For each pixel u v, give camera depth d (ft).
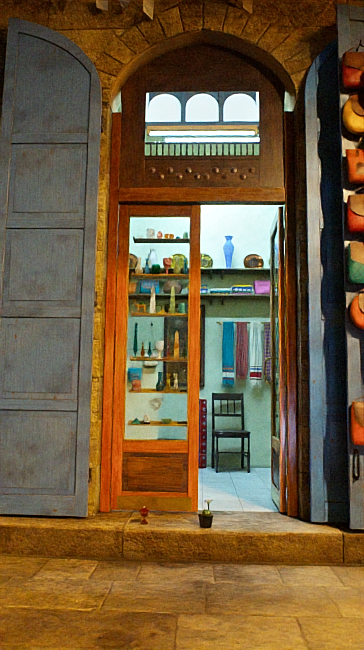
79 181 12.828
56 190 12.820
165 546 11.097
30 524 11.324
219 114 13.816
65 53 13.271
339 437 11.846
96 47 13.618
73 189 12.809
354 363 11.299
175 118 13.922
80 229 12.696
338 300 12.219
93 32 13.675
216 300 22.080
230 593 9.221
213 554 11.039
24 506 11.918
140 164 13.744
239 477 18.537
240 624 7.944
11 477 12.026
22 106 13.134
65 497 11.913
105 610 8.420
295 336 12.959
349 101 11.764
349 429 11.137
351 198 11.471
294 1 13.553
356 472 11.025
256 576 10.126
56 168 12.889
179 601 8.825
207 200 13.433
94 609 8.439
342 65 11.920
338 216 12.473
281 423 12.979
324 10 13.489
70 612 8.284
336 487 11.718
